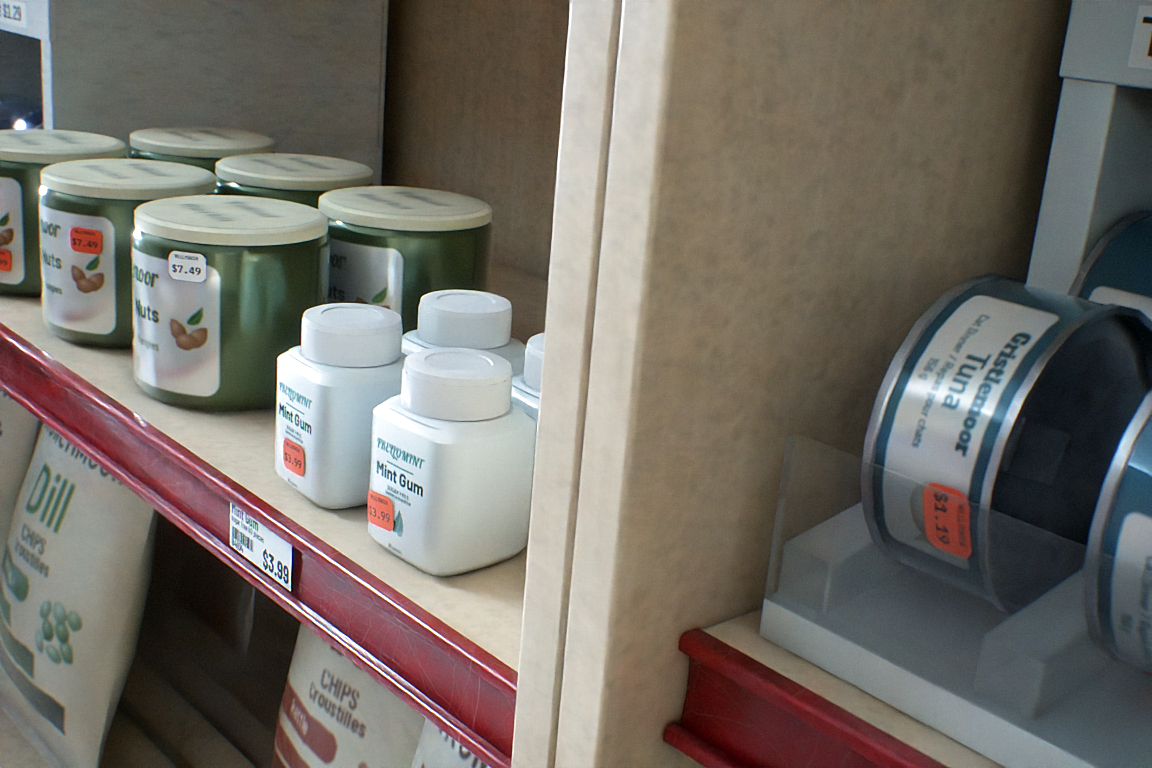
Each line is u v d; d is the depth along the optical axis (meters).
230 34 1.022
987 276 0.370
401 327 0.577
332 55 1.083
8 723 1.025
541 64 1.011
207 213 0.681
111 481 0.929
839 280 0.389
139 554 0.923
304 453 0.570
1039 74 0.428
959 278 0.430
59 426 0.722
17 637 0.977
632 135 0.334
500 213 1.072
